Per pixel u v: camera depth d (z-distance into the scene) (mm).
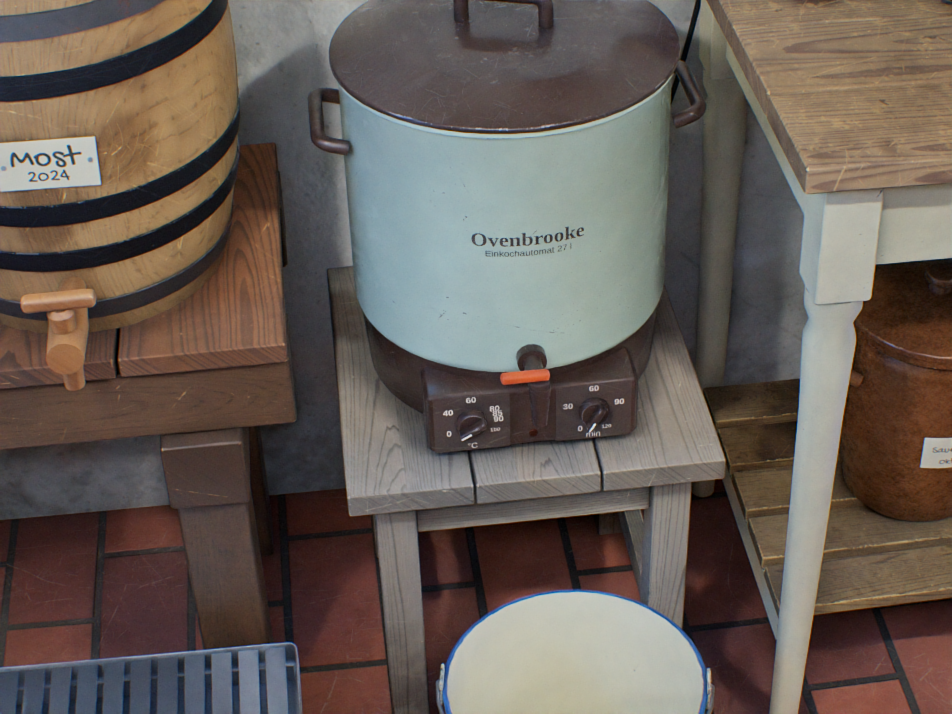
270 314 1895
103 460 2504
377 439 1987
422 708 2172
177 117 1756
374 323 1968
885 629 2335
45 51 1647
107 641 2352
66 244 1779
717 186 2231
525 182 1764
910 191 1709
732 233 2280
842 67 1774
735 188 2238
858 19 1863
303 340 2422
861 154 1640
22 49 1643
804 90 1740
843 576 2123
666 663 2031
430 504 1931
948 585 2104
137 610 2398
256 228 2029
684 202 2361
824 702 2237
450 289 1854
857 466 2177
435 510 1994
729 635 2336
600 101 1746
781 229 2406
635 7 1896
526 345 1884
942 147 1648
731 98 2150
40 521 2544
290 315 2394
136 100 1712
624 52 1803
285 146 2237
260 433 2434
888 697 2239
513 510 2008
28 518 2550
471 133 1725
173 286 1884
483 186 1767
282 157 2246
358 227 1916
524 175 1759
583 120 1729
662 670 2041
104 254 1798
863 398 2106
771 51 1803
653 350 2103
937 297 2065
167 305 1903
